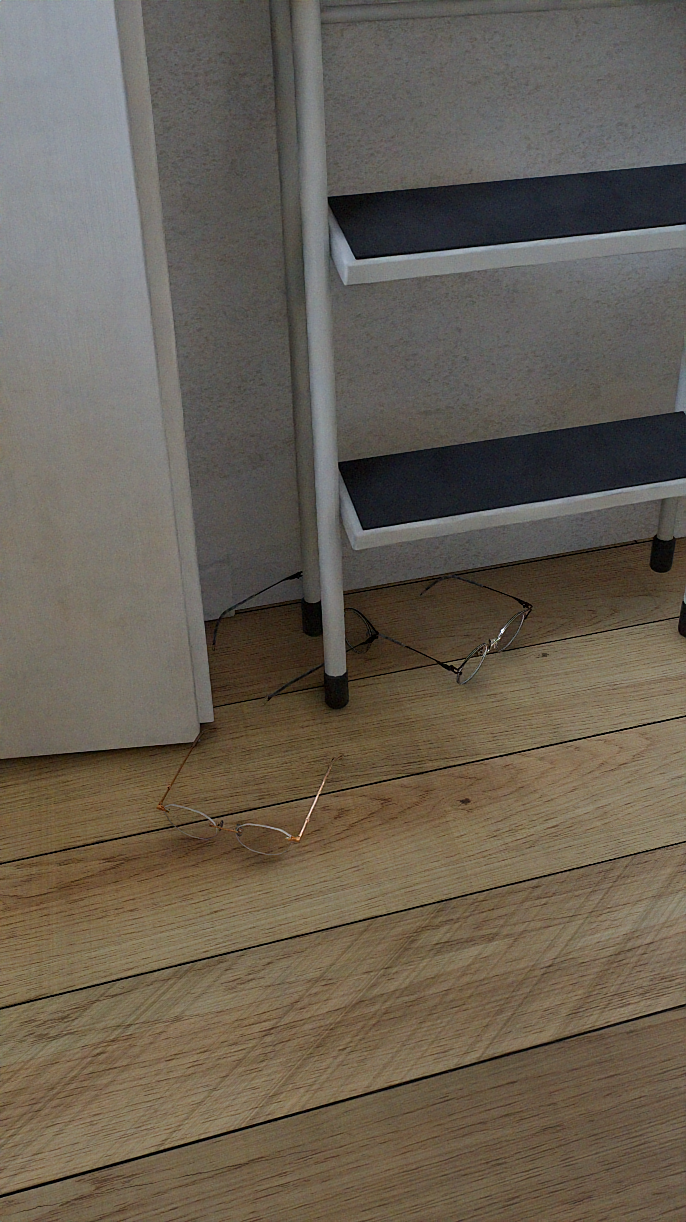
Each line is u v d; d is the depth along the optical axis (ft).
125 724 3.391
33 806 3.304
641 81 3.268
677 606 4.072
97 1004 2.787
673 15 3.176
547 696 3.684
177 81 2.915
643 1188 2.434
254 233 3.220
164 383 2.790
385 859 3.150
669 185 3.082
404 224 2.873
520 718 3.601
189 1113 2.565
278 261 3.291
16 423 2.719
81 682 3.264
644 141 3.386
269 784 3.373
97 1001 2.793
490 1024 2.743
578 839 3.208
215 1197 2.419
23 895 3.051
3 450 2.761
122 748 3.494
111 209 2.429
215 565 3.876
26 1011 2.771
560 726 3.572
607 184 3.064
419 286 3.469
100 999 2.798
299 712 3.624
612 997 2.802
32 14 2.177
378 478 3.308
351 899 3.041
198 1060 2.668
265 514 3.830
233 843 3.195
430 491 3.287
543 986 2.827
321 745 3.504
